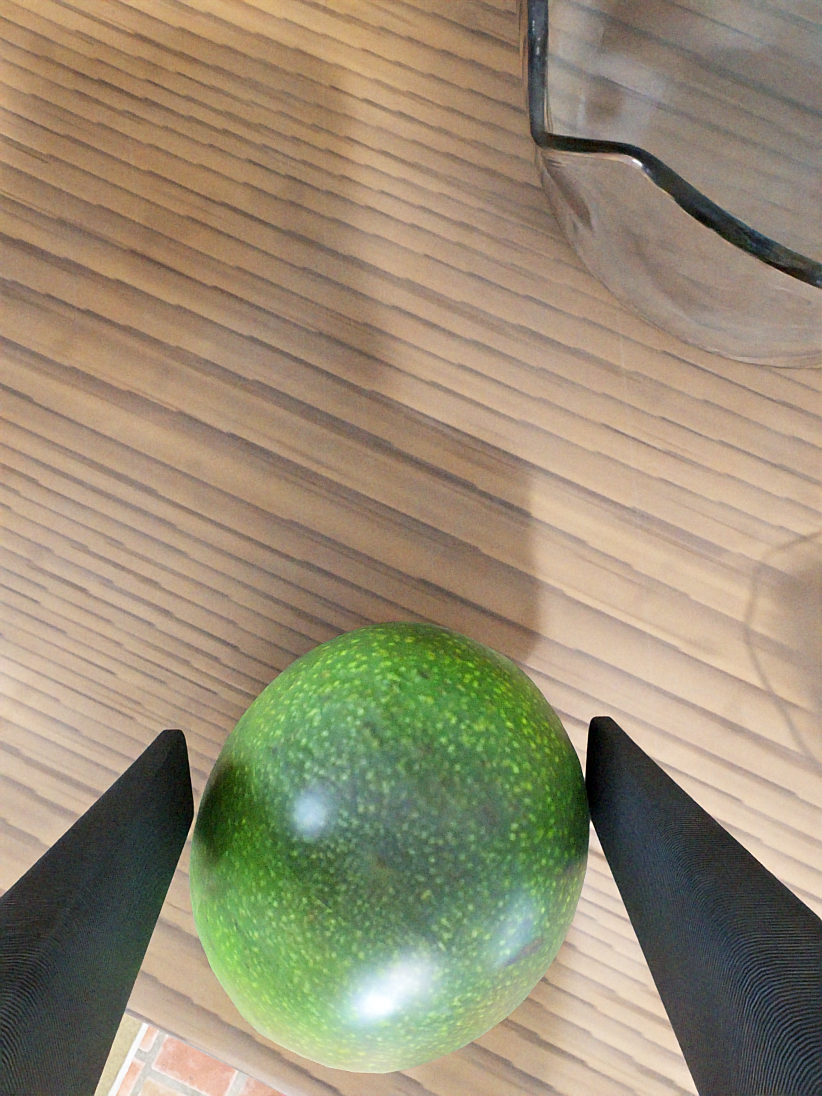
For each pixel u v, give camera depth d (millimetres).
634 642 170
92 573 172
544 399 174
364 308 175
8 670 171
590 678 169
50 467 174
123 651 171
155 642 171
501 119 178
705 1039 75
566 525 172
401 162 178
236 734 113
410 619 171
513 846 91
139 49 180
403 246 176
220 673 170
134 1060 958
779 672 169
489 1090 164
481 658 108
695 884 78
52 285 177
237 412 174
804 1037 60
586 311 175
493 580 171
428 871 89
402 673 100
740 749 168
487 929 90
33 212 178
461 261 176
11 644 171
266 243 177
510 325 175
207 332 176
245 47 180
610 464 172
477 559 171
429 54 179
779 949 68
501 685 104
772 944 69
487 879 90
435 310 175
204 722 170
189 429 174
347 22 180
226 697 170
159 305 176
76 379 175
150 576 172
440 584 171
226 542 172
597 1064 164
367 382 174
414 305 175
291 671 114
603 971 165
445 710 96
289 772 97
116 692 170
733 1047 69
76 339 176
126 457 174
